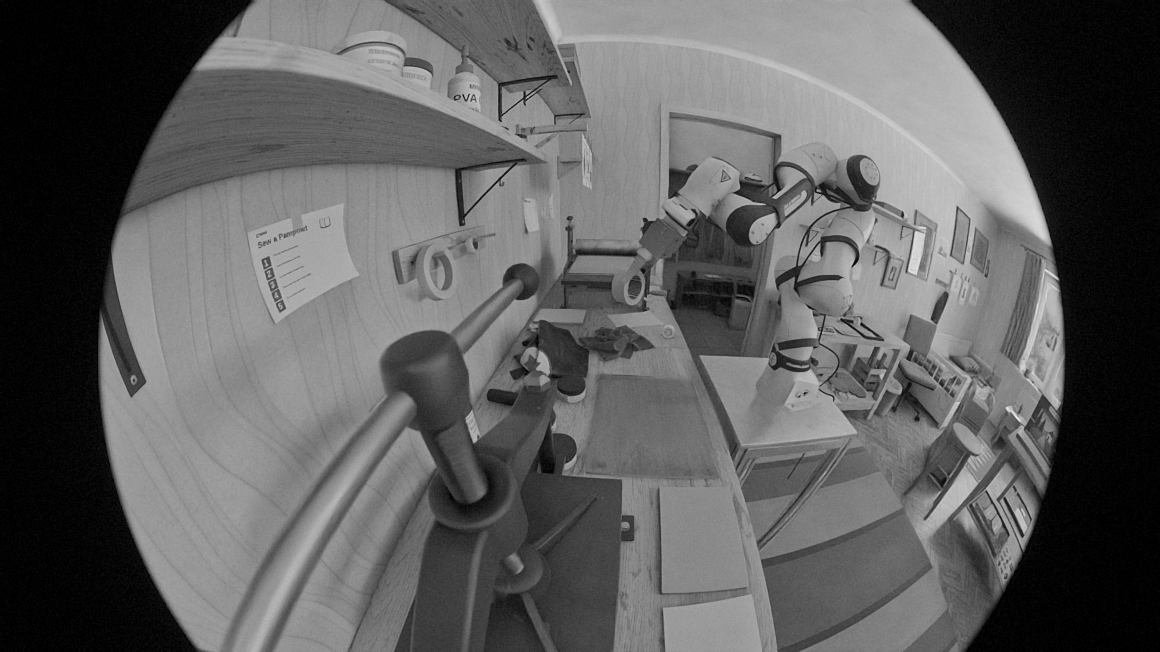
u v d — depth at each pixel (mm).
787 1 359
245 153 80
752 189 3047
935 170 853
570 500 373
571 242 1365
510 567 230
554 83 658
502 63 487
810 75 922
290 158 144
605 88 1314
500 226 846
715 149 2882
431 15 221
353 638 204
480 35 335
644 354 969
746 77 1103
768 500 1258
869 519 947
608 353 970
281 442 201
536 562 260
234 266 131
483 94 556
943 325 1557
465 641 105
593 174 1632
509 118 760
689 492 487
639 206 1707
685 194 524
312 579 187
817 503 1161
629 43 1109
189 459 74
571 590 259
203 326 103
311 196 212
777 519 804
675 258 3633
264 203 149
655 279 1787
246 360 159
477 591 129
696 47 1052
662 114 1359
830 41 481
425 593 121
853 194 421
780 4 403
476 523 152
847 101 941
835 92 939
